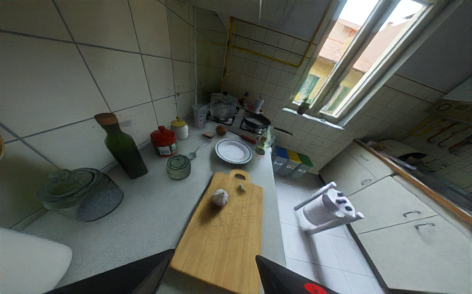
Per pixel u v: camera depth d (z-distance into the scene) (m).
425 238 0.740
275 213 0.341
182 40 0.451
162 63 0.393
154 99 0.410
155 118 0.445
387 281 0.841
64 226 0.204
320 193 1.034
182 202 0.301
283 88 1.241
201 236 0.240
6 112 0.147
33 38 0.150
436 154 1.062
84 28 0.194
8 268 0.110
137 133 0.382
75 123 0.223
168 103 0.494
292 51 1.025
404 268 0.785
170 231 0.244
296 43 0.984
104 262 0.184
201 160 0.444
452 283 0.606
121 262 0.190
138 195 0.285
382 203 1.016
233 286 0.192
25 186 0.181
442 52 0.840
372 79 1.100
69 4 0.170
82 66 0.207
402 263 0.801
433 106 1.023
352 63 1.055
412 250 0.776
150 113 0.412
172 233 0.242
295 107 1.427
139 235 0.225
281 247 0.271
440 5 0.749
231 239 0.249
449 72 0.901
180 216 0.273
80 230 0.206
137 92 0.337
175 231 0.247
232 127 0.777
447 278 0.624
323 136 1.514
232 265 0.214
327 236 1.149
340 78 1.149
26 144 0.171
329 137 1.507
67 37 0.179
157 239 0.228
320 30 0.907
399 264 0.813
